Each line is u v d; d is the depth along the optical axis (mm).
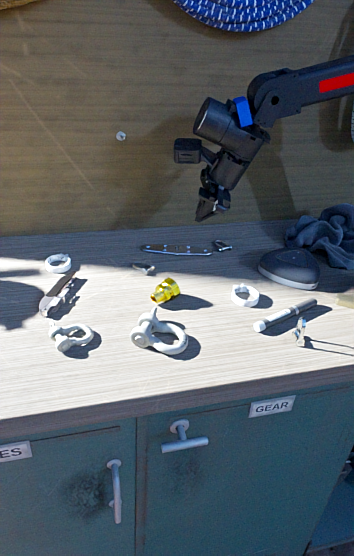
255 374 599
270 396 656
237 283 793
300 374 608
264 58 827
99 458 634
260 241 941
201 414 635
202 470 721
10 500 636
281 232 984
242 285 763
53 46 730
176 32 765
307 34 822
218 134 667
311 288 785
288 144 938
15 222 881
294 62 845
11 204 859
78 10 711
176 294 718
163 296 712
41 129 797
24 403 535
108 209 916
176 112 841
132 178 892
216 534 861
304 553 1025
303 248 924
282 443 737
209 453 699
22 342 627
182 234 948
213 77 822
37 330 651
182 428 628
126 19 735
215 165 726
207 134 670
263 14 748
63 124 802
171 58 786
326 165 991
